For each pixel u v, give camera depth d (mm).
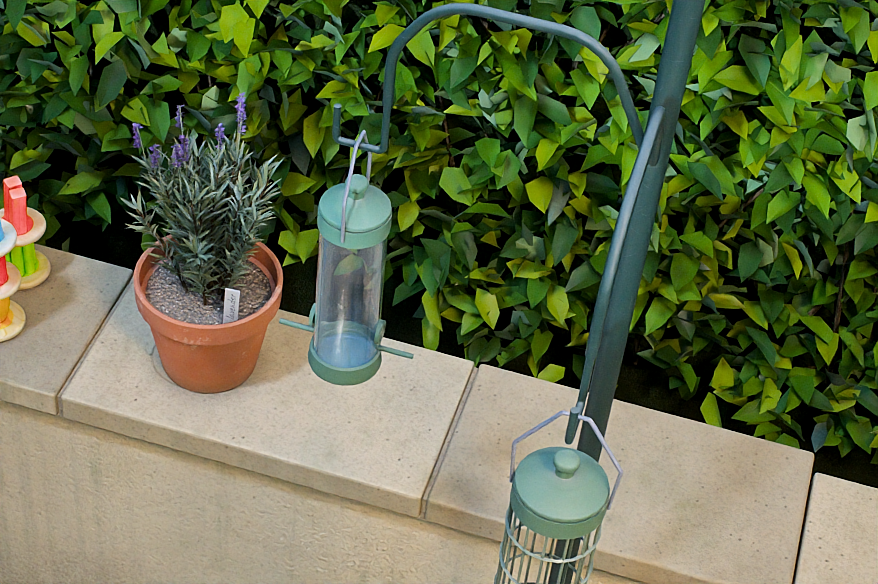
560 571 1429
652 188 1505
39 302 2382
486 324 2790
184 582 2518
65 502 2470
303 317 2405
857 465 2765
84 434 2352
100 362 2312
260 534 2389
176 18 2423
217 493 2355
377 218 1616
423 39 2320
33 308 2373
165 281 2246
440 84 2297
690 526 2196
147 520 2442
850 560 2179
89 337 2344
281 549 2398
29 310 2370
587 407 1713
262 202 2177
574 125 2266
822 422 2624
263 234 2710
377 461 2230
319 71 2357
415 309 2813
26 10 2376
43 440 2387
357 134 2603
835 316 2488
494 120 2381
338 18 2281
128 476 2386
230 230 2138
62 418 2342
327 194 1634
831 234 2346
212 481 2340
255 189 2123
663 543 2173
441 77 2305
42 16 2370
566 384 2830
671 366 2671
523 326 2515
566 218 2410
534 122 2363
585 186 2397
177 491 2378
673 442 2296
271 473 2244
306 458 2223
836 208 2291
